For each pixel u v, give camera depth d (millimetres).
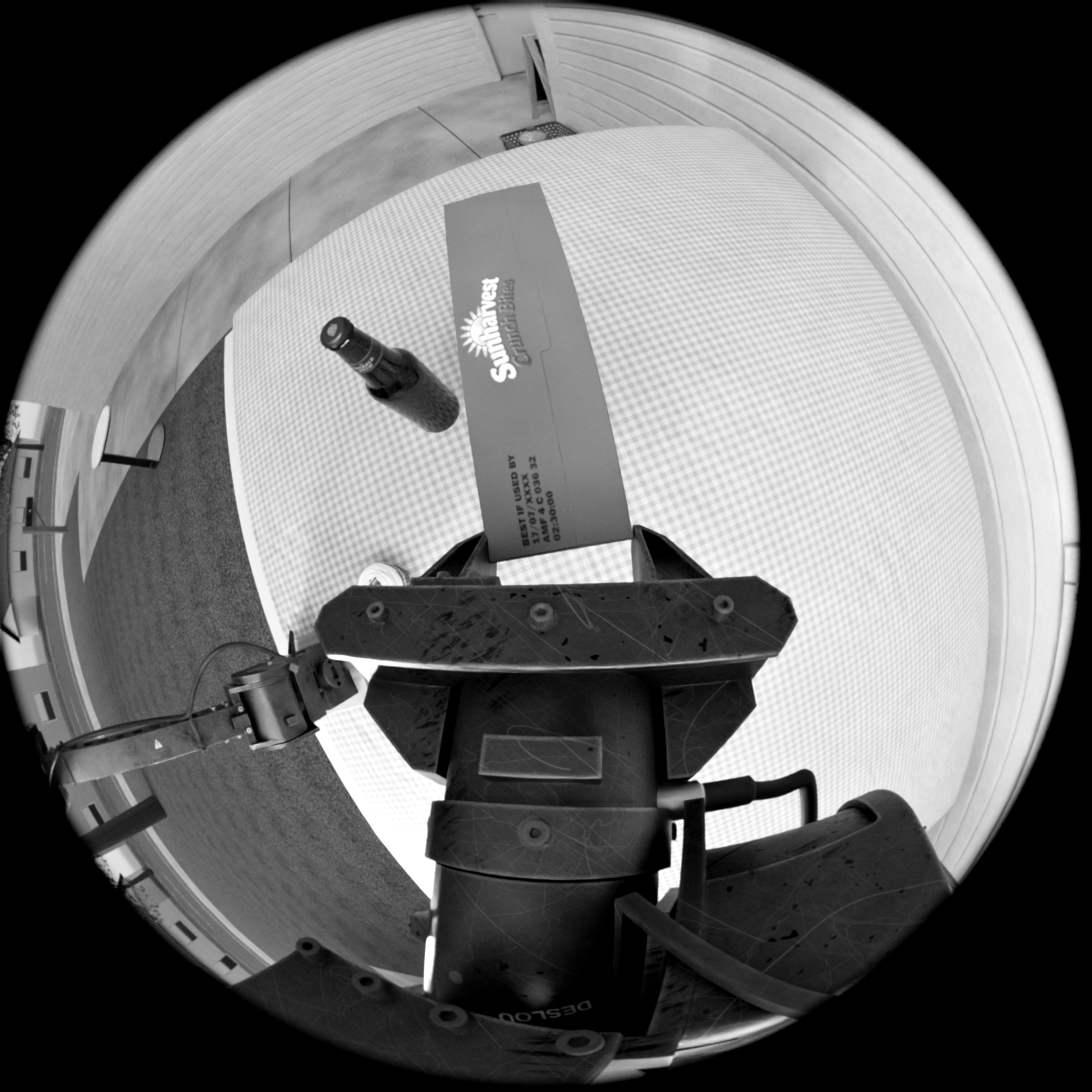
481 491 150
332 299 492
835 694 393
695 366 419
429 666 75
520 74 1220
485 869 55
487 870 55
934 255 201
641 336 427
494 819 63
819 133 202
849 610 391
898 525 375
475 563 132
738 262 401
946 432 346
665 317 422
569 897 51
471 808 66
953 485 347
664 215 414
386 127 1381
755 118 313
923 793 338
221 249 1599
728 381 413
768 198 380
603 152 422
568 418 145
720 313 410
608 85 553
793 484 403
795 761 401
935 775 334
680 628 74
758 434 409
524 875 53
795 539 404
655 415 428
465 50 752
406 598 88
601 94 636
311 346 497
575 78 605
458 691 106
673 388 424
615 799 68
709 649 70
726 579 81
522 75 1221
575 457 144
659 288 421
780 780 75
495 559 150
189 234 1294
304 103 736
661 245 418
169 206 789
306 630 500
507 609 83
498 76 1187
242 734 279
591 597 82
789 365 398
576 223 434
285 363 505
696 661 68
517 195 146
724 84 251
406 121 1357
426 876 486
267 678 311
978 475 367
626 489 434
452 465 463
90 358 1286
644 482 431
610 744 77
